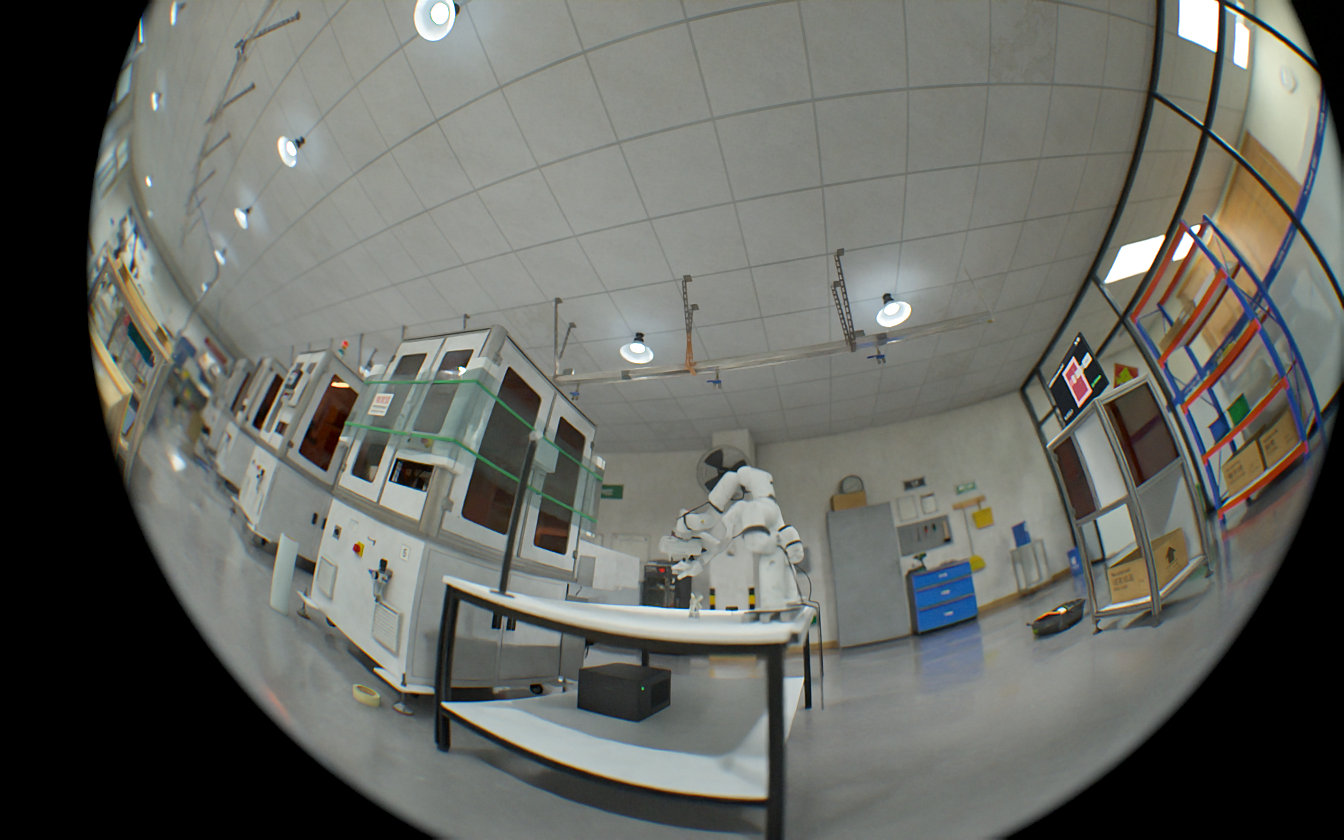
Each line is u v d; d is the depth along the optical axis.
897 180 2.437
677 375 2.910
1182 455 0.763
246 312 3.795
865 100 2.069
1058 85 1.803
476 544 1.197
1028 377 4.435
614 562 2.160
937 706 0.788
